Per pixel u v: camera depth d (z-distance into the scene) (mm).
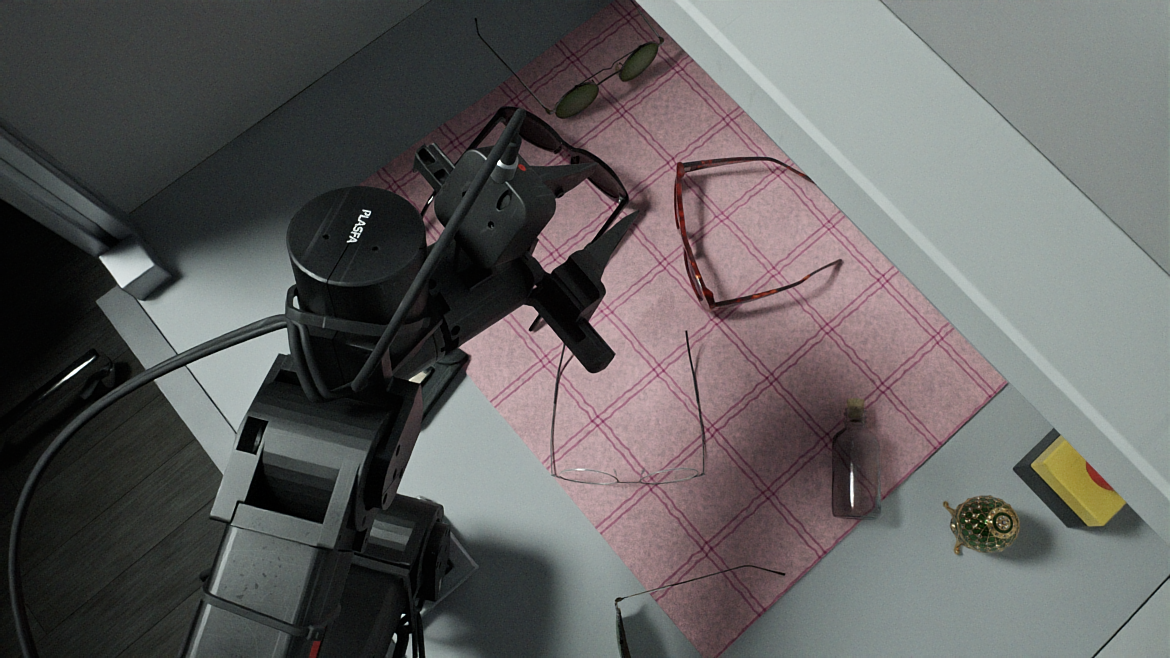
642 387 771
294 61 802
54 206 689
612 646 719
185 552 1451
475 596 728
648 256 802
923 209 180
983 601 733
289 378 434
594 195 817
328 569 388
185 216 809
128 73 677
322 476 390
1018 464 756
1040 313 175
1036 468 724
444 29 864
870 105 186
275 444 392
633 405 767
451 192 425
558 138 785
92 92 667
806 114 185
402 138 833
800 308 792
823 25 191
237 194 816
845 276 801
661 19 204
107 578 1439
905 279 801
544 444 757
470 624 722
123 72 673
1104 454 175
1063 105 613
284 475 391
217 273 796
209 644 374
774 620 727
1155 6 508
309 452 391
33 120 649
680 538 739
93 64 647
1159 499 170
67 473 1481
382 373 411
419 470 753
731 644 718
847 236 811
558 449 756
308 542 382
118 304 790
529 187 413
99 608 1426
